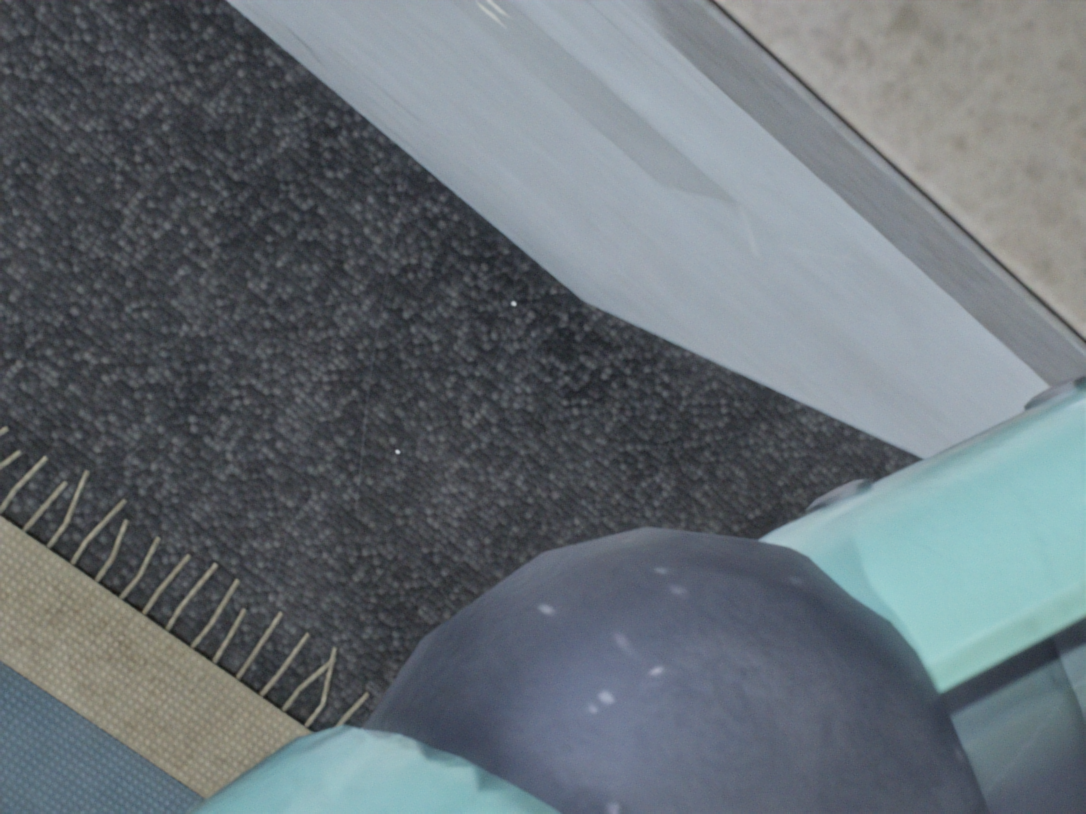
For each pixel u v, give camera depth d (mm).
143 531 1020
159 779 1036
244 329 1017
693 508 1081
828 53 240
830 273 479
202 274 1009
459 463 1050
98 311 1000
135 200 997
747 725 60
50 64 979
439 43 588
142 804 1036
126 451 1013
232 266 1011
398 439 1042
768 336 637
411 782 59
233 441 1024
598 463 1066
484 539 1059
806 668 61
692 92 415
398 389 1038
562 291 1049
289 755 62
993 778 63
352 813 58
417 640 1059
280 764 62
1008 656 65
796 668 61
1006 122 246
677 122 451
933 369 493
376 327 1031
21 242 988
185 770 1038
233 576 1033
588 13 419
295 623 1043
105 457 1011
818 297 517
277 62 1002
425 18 567
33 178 985
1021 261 248
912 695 63
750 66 244
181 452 1019
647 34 398
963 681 64
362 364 1032
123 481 1015
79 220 992
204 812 61
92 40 982
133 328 1005
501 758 61
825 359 597
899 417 595
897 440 638
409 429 1042
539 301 1047
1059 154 248
